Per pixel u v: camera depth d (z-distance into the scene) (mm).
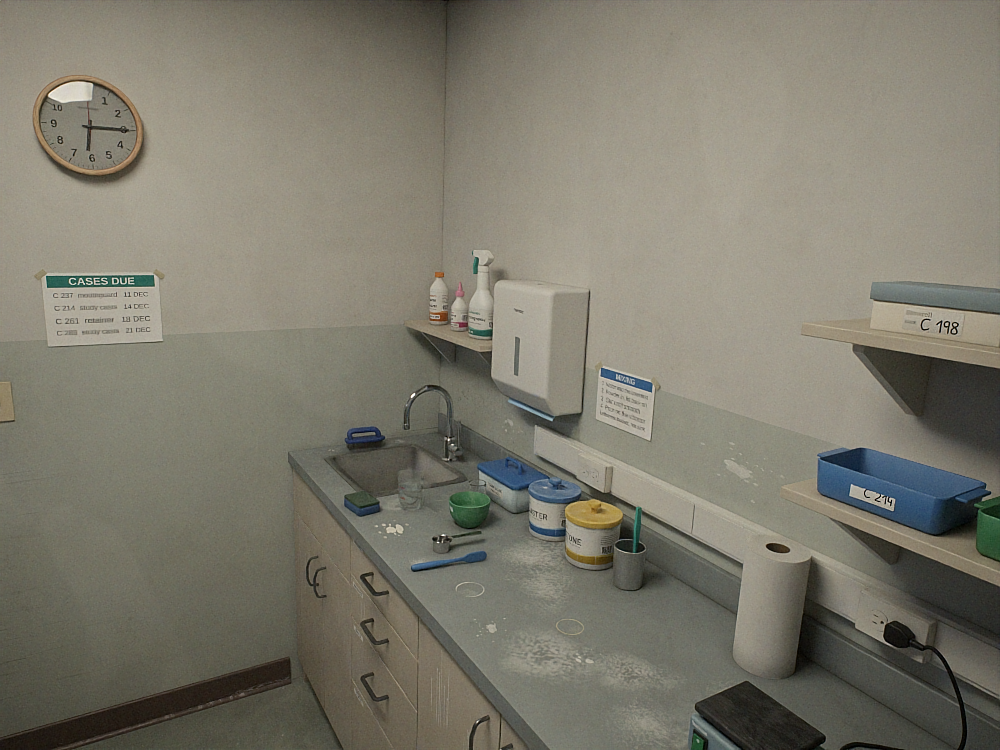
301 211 2263
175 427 2197
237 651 2453
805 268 1279
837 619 1278
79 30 1870
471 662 1277
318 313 2359
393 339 2519
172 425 2191
